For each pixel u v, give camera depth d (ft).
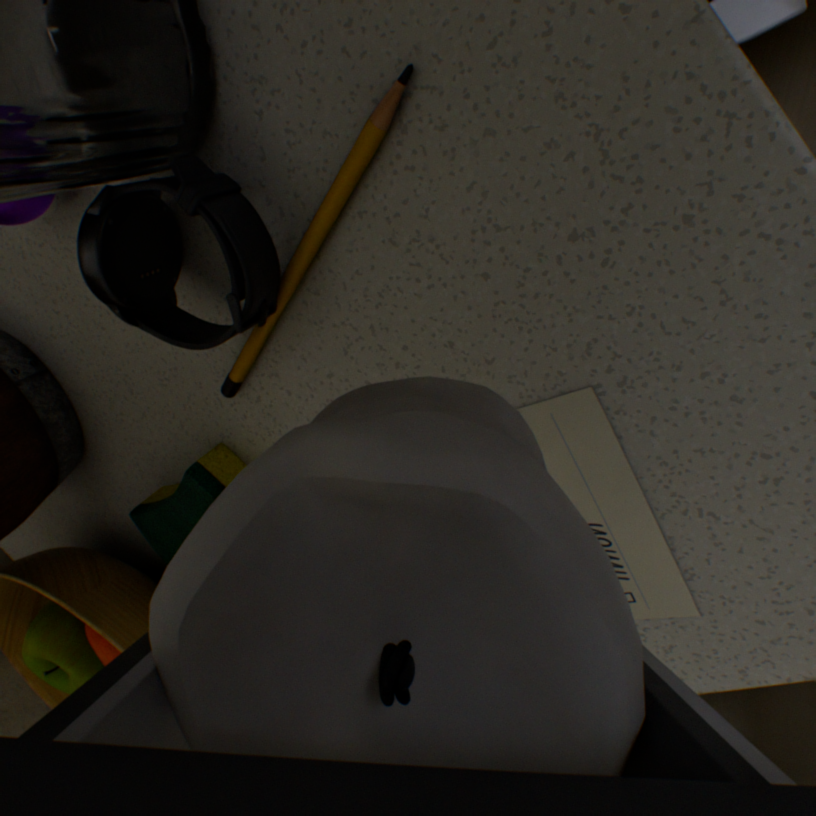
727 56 0.442
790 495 0.591
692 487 0.636
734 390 0.565
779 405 0.553
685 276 0.534
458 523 0.257
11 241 0.969
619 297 0.571
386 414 0.297
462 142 0.564
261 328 0.778
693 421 0.599
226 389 0.870
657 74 0.468
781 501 0.599
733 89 0.451
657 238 0.529
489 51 0.514
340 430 0.265
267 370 0.845
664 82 0.468
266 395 0.872
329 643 0.277
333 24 0.562
